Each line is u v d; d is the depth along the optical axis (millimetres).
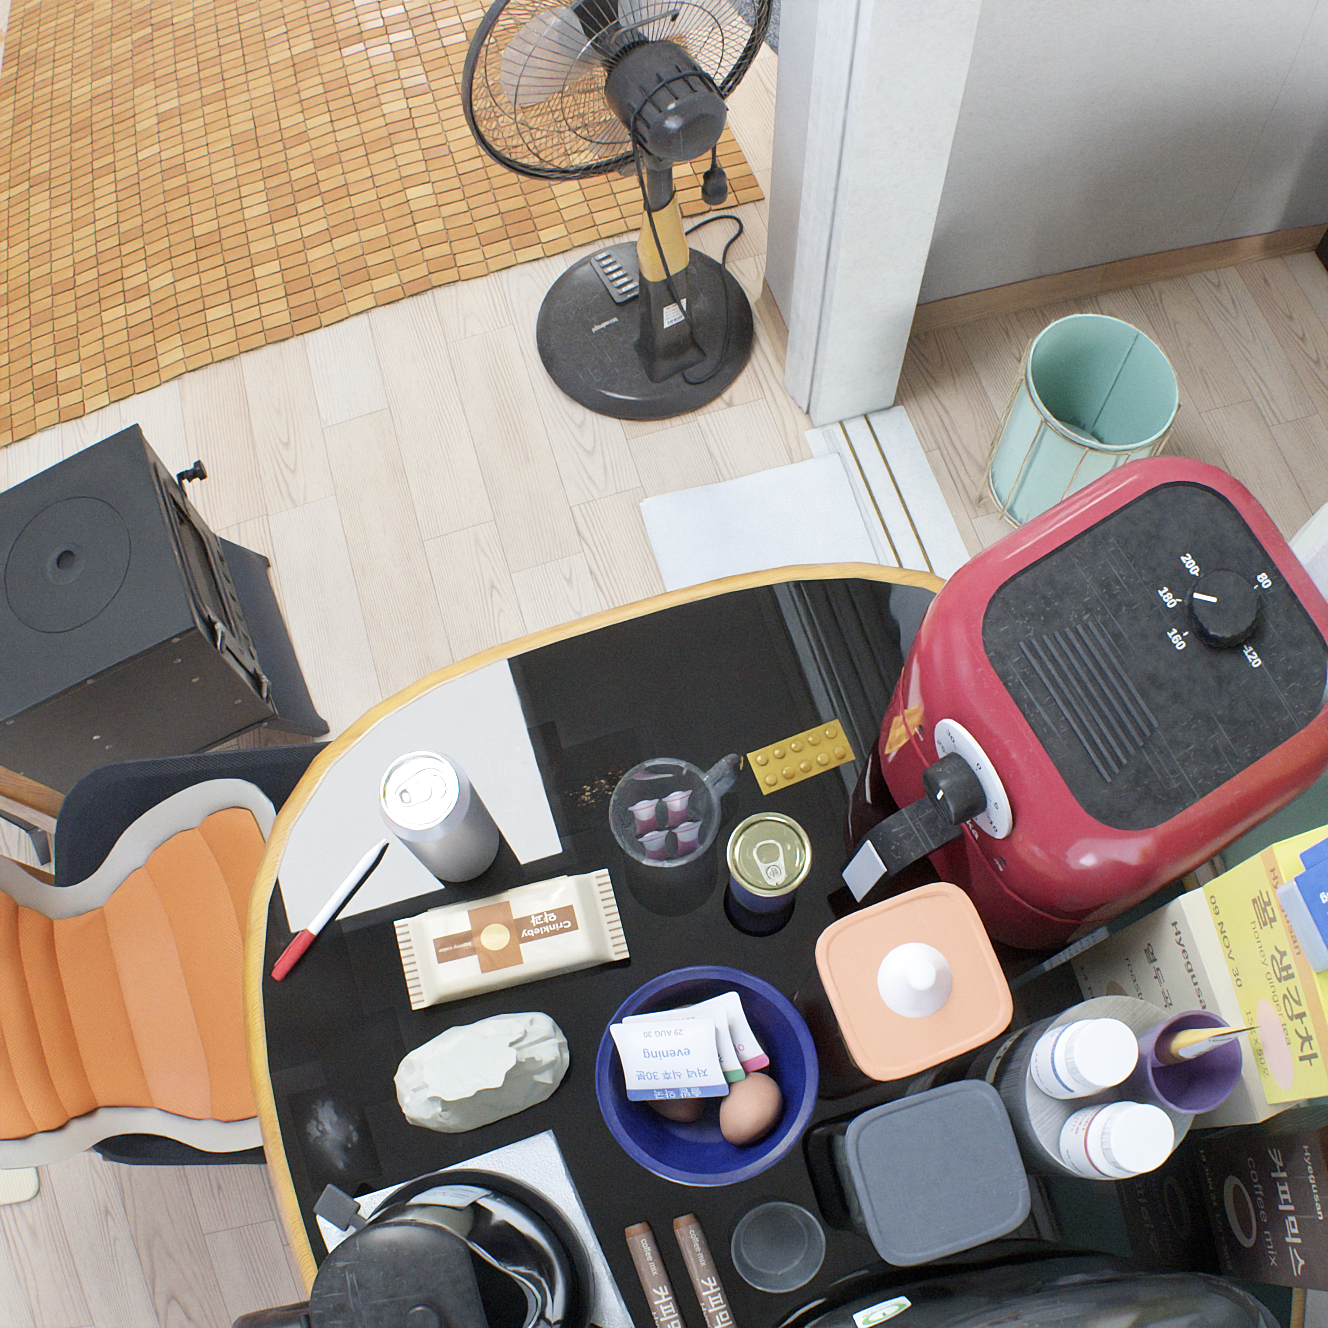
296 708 1760
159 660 1430
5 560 1432
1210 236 2011
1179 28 1488
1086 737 759
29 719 1395
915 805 873
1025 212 1818
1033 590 785
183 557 1471
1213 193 1889
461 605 1879
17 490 1464
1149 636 764
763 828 942
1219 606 741
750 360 2015
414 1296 689
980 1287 789
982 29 1424
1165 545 773
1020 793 770
